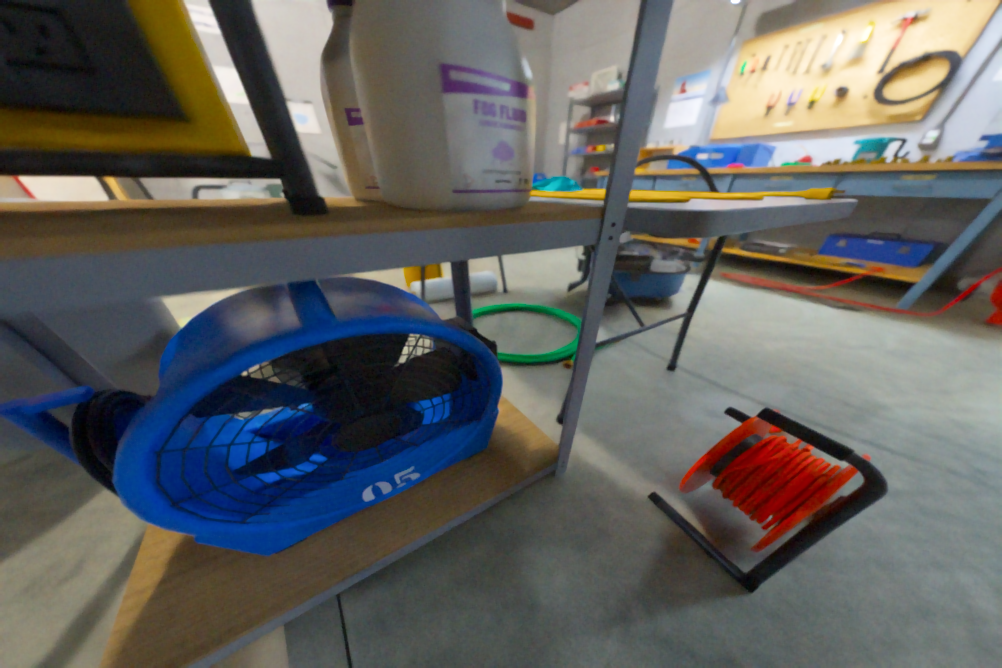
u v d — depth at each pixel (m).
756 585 0.511
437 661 0.442
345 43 0.371
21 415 0.337
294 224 0.213
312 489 0.465
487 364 0.539
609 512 0.644
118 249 0.173
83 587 0.519
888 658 0.448
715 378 1.092
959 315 1.642
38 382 0.690
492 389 0.588
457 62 0.243
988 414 0.930
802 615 0.492
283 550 0.504
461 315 0.884
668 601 0.507
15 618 0.481
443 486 0.615
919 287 1.643
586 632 0.472
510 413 0.811
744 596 0.514
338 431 0.438
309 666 0.436
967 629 0.478
